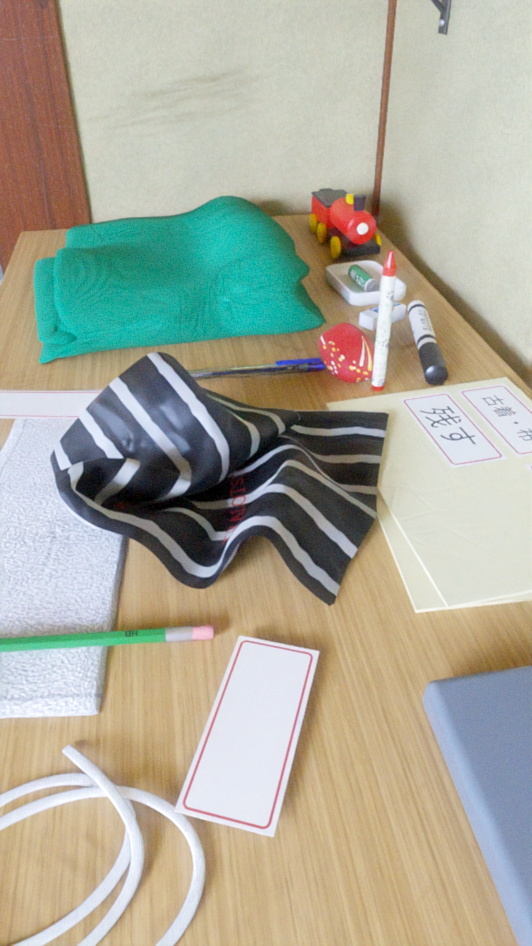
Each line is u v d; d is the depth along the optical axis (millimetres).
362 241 759
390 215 909
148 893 249
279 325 596
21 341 616
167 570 381
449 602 355
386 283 484
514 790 258
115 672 327
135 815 270
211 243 728
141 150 867
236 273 609
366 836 264
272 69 837
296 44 825
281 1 797
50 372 568
